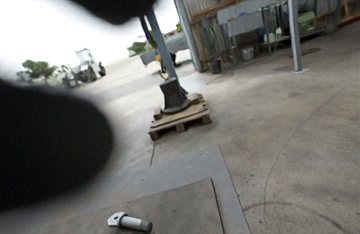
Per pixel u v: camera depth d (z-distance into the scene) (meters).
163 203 0.382
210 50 4.248
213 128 1.849
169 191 0.406
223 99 2.448
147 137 2.174
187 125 2.105
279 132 1.453
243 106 2.068
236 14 3.980
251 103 2.069
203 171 0.439
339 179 0.966
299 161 1.138
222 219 0.317
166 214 0.355
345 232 0.792
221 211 0.331
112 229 0.365
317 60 2.584
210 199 0.352
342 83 1.808
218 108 2.242
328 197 0.903
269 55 3.726
